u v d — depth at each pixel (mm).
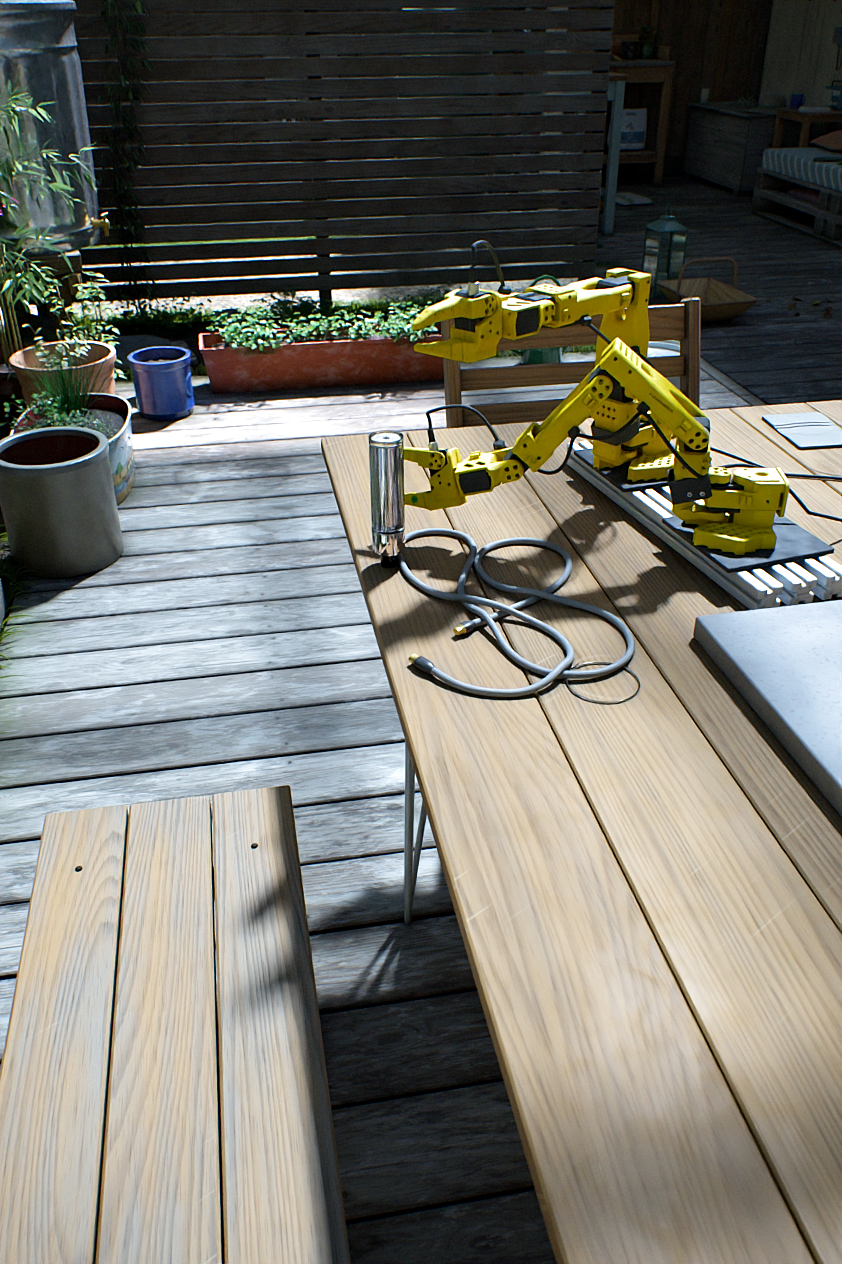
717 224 6933
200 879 1201
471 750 919
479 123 4789
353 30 4511
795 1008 684
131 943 1121
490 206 4982
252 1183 894
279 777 2072
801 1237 560
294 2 4420
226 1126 939
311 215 4857
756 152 7672
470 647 1064
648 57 8083
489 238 5056
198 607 2654
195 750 2146
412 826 1590
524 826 835
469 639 1077
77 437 2857
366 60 4578
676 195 7929
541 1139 607
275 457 3506
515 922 749
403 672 1025
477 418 1720
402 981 1643
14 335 3738
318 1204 878
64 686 2348
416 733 941
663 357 1750
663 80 7885
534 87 4755
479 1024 1572
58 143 3812
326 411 3883
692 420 1112
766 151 7021
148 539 2978
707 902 764
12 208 3732
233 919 1149
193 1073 985
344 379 4116
